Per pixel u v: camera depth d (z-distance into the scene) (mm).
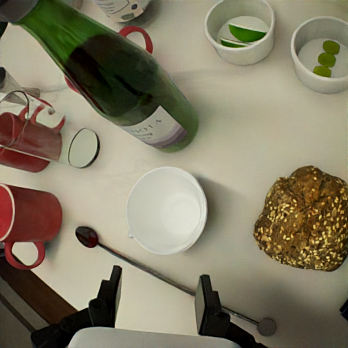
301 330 313
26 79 531
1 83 460
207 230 370
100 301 190
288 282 328
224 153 377
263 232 325
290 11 372
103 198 428
